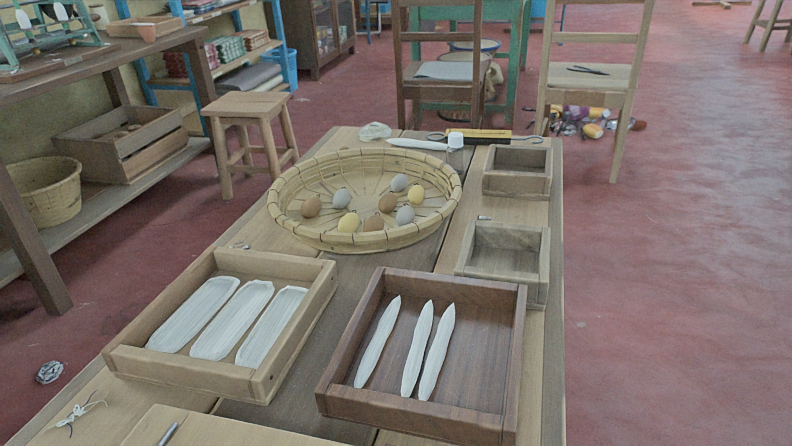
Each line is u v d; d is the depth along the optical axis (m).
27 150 2.270
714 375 1.443
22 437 0.542
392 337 0.622
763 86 3.517
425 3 2.241
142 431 0.497
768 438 1.274
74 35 1.846
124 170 2.165
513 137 1.172
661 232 2.064
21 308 1.846
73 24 2.428
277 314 0.668
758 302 1.689
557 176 0.994
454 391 0.549
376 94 3.821
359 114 3.457
